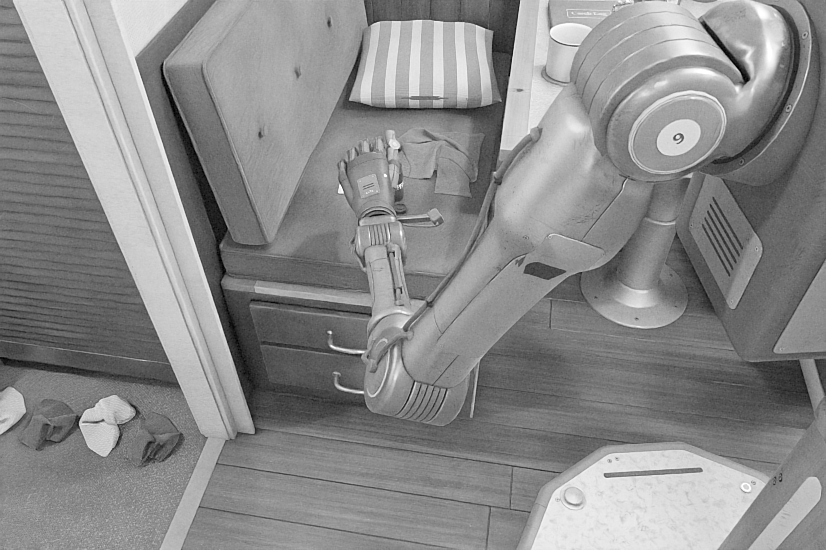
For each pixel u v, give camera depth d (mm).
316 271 1395
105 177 1071
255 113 1279
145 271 1221
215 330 1355
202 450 1602
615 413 1660
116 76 962
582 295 1935
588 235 552
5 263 1438
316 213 1461
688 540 1177
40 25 894
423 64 1676
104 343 1601
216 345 1392
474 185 1527
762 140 480
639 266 1814
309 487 1533
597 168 508
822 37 448
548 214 540
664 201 1661
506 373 1748
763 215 529
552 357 1782
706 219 620
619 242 565
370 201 1125
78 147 1041
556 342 1817
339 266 1375
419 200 1482
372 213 1108
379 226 1066
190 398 1512
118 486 1541
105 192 1095
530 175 543
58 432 1620
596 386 1716
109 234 1323
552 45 1285
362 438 1619
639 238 1760
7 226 1353
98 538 1457
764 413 1654
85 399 1707
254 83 1254
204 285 1261
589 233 551
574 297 1930
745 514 716
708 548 1167
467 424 1643
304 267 1394
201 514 1492
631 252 1807
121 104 995
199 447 1608
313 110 1549
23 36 1027
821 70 451
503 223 574
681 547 1168
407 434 1626
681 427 1630
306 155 1533
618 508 1219
